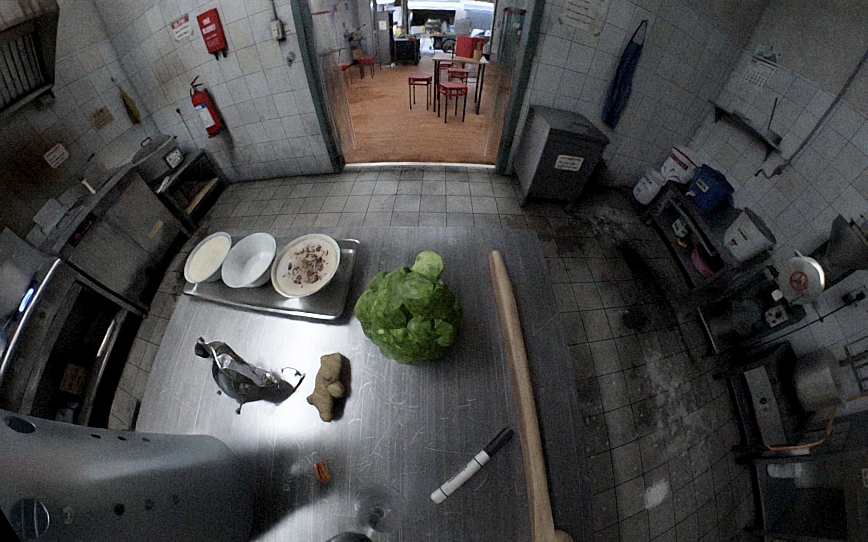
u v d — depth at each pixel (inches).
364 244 16.76
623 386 38.23
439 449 9.36
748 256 36.33
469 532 6.74
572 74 49.59
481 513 7.38
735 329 33.05
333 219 61.24
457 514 7.33
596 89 52.16
